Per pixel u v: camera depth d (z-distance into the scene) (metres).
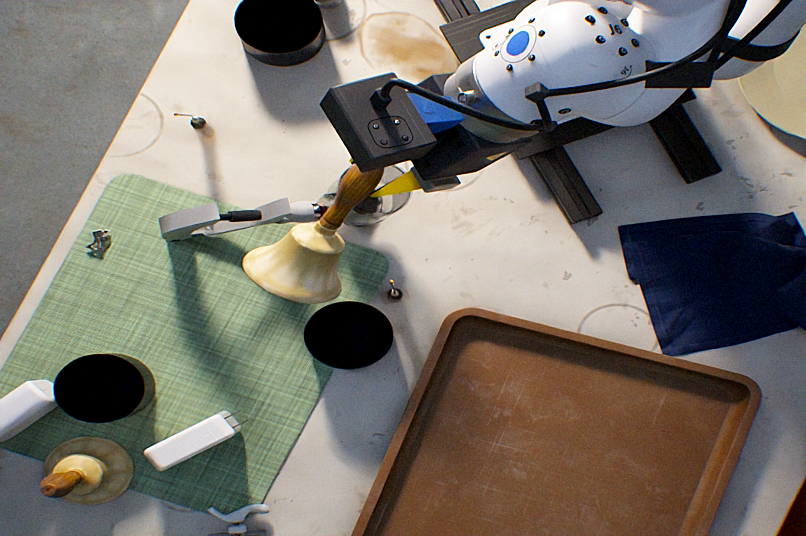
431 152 0.972
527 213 1.359
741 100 1.368
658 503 1.335
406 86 0.847
